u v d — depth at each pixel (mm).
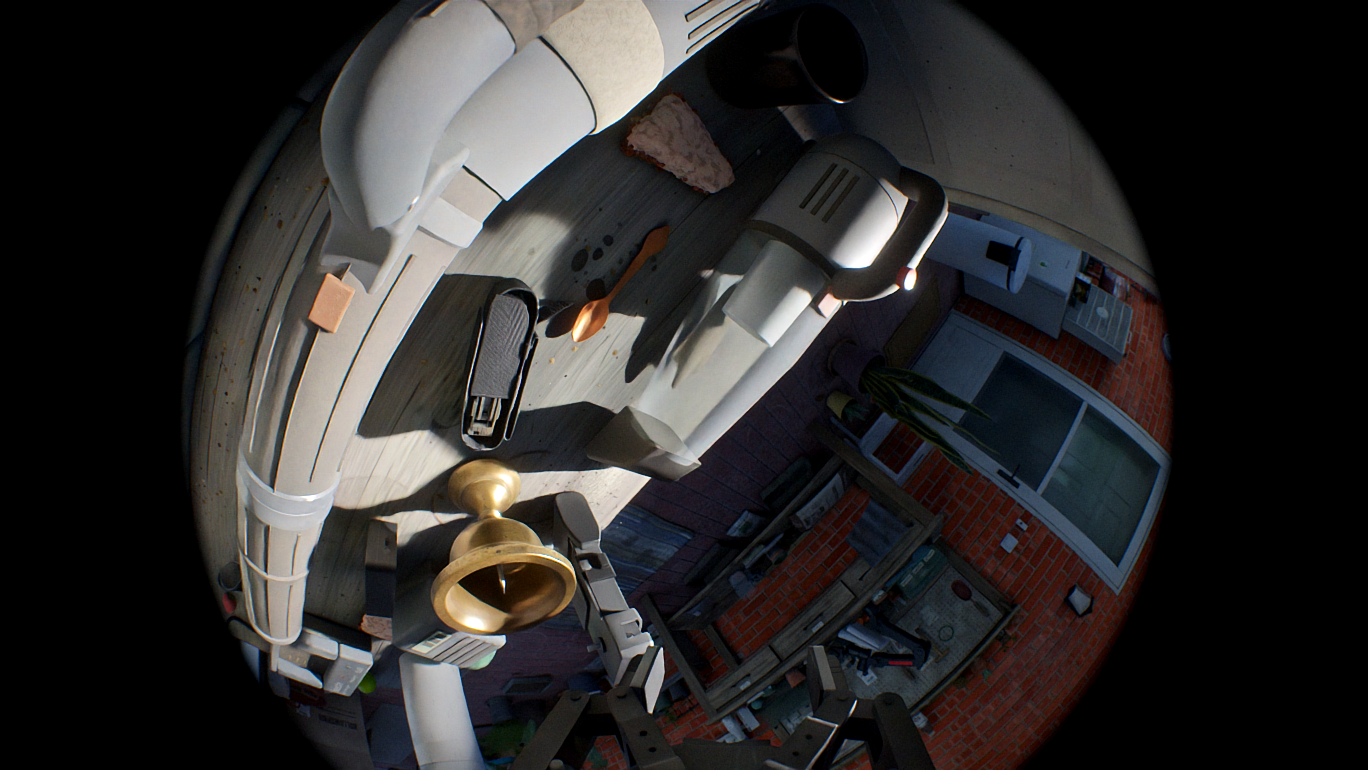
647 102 218
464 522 330
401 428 255
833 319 1685
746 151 274
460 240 144
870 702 110
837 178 232
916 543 1412
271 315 107
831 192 234
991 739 1010
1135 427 1121
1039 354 1759
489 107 102
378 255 109
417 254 129
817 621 1526
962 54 144
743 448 1851
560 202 234
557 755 92
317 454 141
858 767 1382
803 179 247
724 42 189
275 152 103
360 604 307
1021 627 1258
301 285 103
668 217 278
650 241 278
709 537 2155
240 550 127
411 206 85
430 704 325
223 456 161
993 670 1245
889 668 1597
